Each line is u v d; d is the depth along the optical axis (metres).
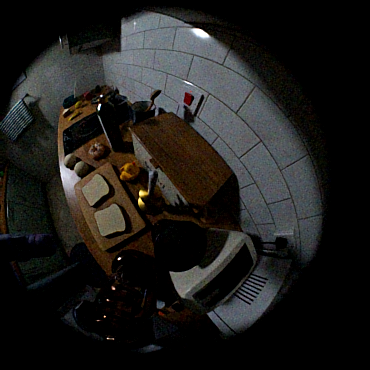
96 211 0.299
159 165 0.247
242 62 0.072
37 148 0.634
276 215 0.183
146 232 0.327
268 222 0.220
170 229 0.338
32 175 0.745
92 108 0.541
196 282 0.132
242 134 0.205
